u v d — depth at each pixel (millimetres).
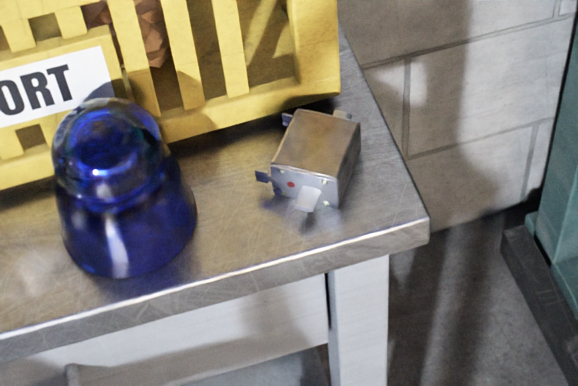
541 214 1406
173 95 629
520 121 1420
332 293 643
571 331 1345
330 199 563
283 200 575
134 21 531
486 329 1419
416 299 1465
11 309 525
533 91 1379
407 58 1246
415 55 1246
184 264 543
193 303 546
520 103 1389
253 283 550
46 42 521
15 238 562
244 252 548
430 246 1538
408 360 1387
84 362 610
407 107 1315
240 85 594
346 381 720
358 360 702
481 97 1351
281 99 607
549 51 1327
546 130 1458
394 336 1418
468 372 1368
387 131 613
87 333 535
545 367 1367
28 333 518
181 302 541
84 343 595
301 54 586
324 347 1410
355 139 575
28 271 544
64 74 531
